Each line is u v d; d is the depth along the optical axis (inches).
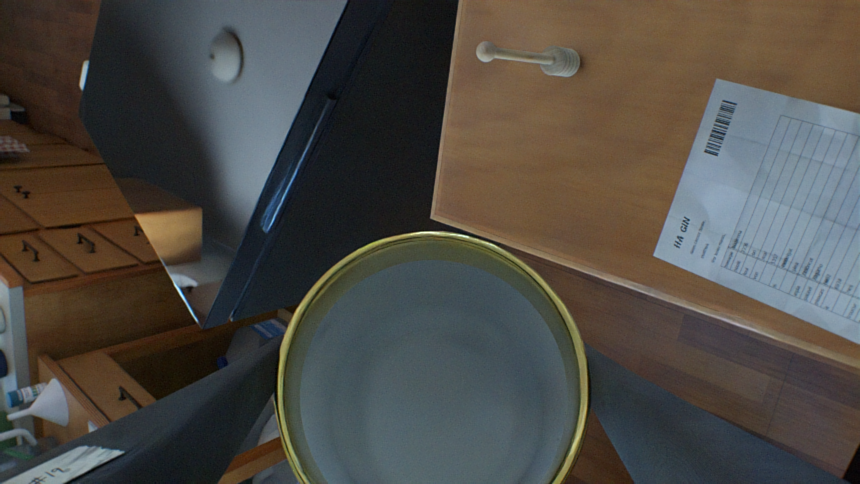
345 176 36.66
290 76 29.87
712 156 15.64
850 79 13.48
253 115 32.32
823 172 14.07
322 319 7.02
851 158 13.67
